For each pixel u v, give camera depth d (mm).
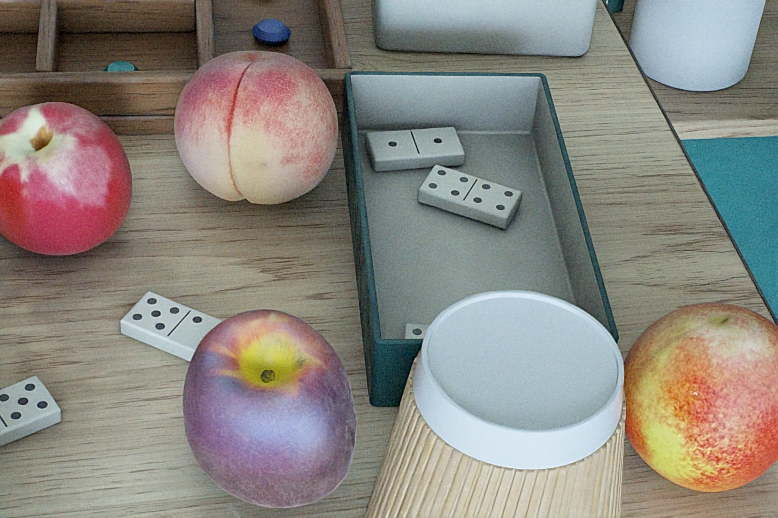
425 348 555
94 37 866
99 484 642
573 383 550
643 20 1357
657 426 626
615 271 765
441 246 766
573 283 745
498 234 776
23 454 652
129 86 800
